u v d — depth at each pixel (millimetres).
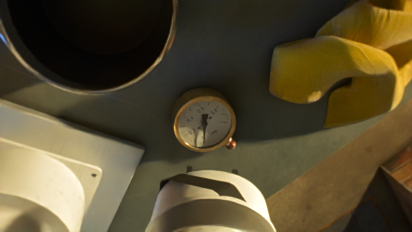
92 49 311
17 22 222
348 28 295
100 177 349
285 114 380
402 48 364
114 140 342
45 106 324
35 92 317
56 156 332
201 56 333
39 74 213
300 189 1581
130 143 352
